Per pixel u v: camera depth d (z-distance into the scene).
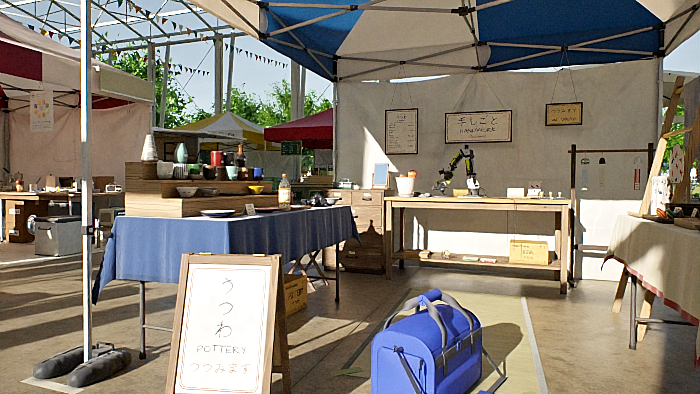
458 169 4.411
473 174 3.905
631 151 3.659
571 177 3.810
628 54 3.862
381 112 4.652
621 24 3.848
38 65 4.651
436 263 4.483
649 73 3.819
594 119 4.008
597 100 3.981
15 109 7.106
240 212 2.218
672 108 2.831
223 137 8.783
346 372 1.997
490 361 1.952
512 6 3.794
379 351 1.689
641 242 1.953
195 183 2.232
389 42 4.477
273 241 2.194
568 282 3.853
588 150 3.767
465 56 4.338
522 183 4.187
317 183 10.980
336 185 4.415
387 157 4.636
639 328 2.438
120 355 2.011
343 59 4.776
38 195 5.831
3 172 7.179
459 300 3.247
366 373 1.993
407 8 2.975
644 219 2.093
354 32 4.425
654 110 3.798
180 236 1.923
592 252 3.992
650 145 3.605
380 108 4.657
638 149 3.636
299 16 3.781
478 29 4.137
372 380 1.727
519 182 4.197
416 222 4.564
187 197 2.063
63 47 5.629
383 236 4.112
